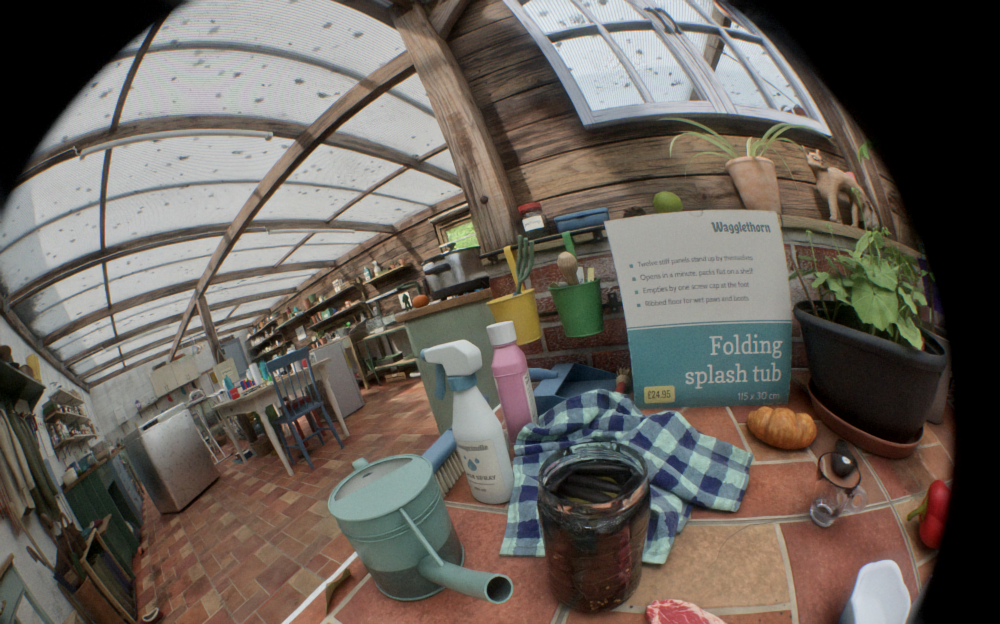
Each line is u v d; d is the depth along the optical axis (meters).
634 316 0.450
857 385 0.152
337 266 4.646
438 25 0.370
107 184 0.530
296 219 2.599
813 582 0.113
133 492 2.488
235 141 1.022
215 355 3.078
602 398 0.473
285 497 2.015
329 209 2.675
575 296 0.517
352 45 0.623
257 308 5.762
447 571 0.198
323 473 2.232
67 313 1.174
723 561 0.198
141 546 1.682
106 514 1.439
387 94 1.143
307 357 2.293
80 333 1.686
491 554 0.324
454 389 0.360
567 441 0.479
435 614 0.266
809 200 0.237
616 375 0.626
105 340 2.414
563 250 0.612
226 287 3.618
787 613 0.113
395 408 3.289
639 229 0.377
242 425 3.430
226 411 2.688
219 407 2.592
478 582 0.141
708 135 0.316
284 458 2.304
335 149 1.622
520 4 0.251
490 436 0.364
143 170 0.696
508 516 0.366
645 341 0.459
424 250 3.828
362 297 4.652
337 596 0.312
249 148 1.167
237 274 3.241
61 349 1.517
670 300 0.404
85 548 0.766
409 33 0.390
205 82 0.416
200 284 2.635
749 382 0.376
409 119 1.491
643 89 0.327
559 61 0.368
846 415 0.191
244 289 4.128
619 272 0.429
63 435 1.239
